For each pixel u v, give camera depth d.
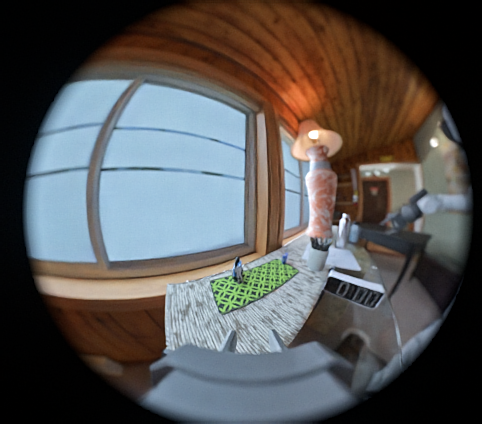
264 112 0.423
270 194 0.467
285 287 0.216
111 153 0.117
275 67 0.237
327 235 0.560
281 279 0.249
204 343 0.062
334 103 0.427
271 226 0.476
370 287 0.076
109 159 0.118
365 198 1.768
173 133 0.274
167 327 0.065
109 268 0.114
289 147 0.878
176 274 0.279
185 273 0.299
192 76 0.150
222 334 0.087
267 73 0.299
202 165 0.386
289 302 0.161
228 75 0.217
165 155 0.277
